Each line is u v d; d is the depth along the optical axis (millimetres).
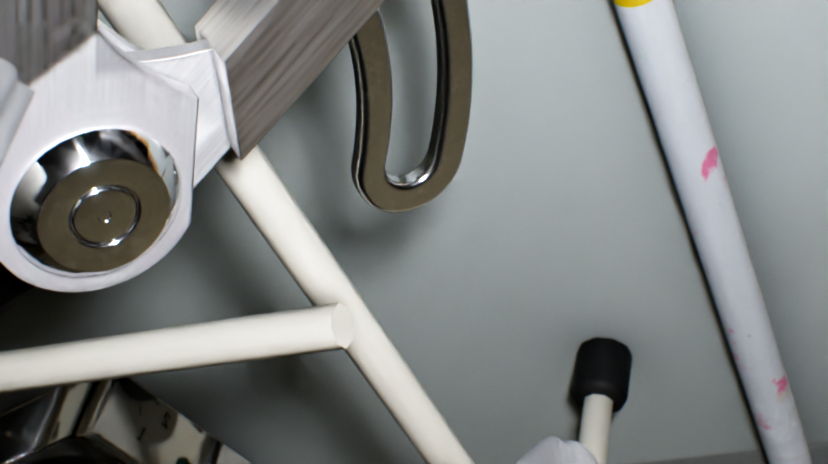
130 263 153
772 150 237
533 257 268
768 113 231
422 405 202
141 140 144
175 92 144
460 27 168
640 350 283
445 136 177
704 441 301
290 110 251
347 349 192
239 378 317
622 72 230
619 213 255
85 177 142
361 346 191
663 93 220
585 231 260
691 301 269
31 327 317
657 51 214
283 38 147
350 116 249
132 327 310
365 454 330
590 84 234
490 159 251
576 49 229
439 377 302
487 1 225
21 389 205
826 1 213
